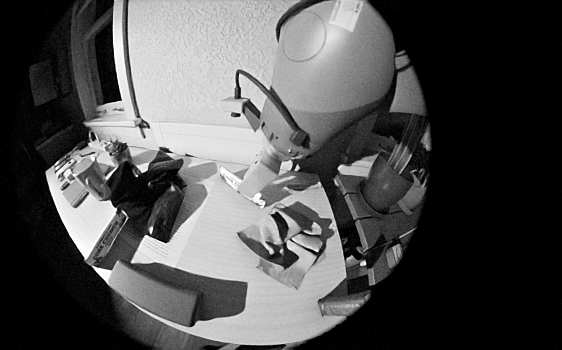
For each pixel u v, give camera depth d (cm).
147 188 26.2
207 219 24.5
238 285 13.1
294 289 10.8
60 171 29.9
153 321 22.8
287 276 13.1
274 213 21.8
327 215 21.9
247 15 18.9
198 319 7.8
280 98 10.9
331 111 7.6
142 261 15.2
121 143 35.9
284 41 8.1
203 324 7.1
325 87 6.7
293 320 5.8
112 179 21.7
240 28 21.4
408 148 8.0
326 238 17.3
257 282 13.3
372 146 29.8
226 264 16.5
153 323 21.4
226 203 28.1
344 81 5.4
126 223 21.4
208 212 26.0
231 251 18.6
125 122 42.0
